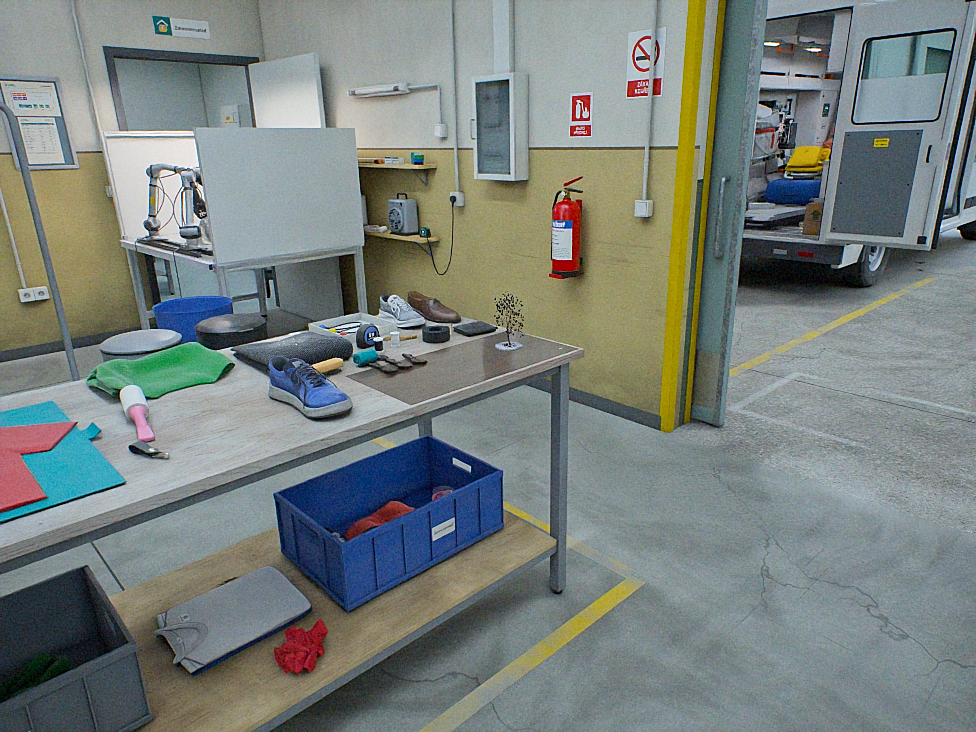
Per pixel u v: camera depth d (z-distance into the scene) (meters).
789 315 5.580
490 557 2.095
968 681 1.891
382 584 1.931
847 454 3.189
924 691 1.858
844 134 5.497
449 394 1.661
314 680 1.640
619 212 3.349
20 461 1.340
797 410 3.695
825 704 1.818
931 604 2.189
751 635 2.063
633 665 1.954
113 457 1.368
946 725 1.755
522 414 3.716
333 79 4.912
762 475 3.009
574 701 1.836
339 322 2.292
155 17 4.977
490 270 4.150
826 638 2.048
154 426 1.511
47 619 1.701
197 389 1.731
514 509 2.772
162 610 1.899
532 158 3.686
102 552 2.556
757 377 4.199
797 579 2.314
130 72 8.626
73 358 2.947
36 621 1.685
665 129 3.062
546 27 3.416
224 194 3.882
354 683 1.912
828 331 5.117
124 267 5.196
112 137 4.840
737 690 1.864
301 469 3.152
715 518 2.682
